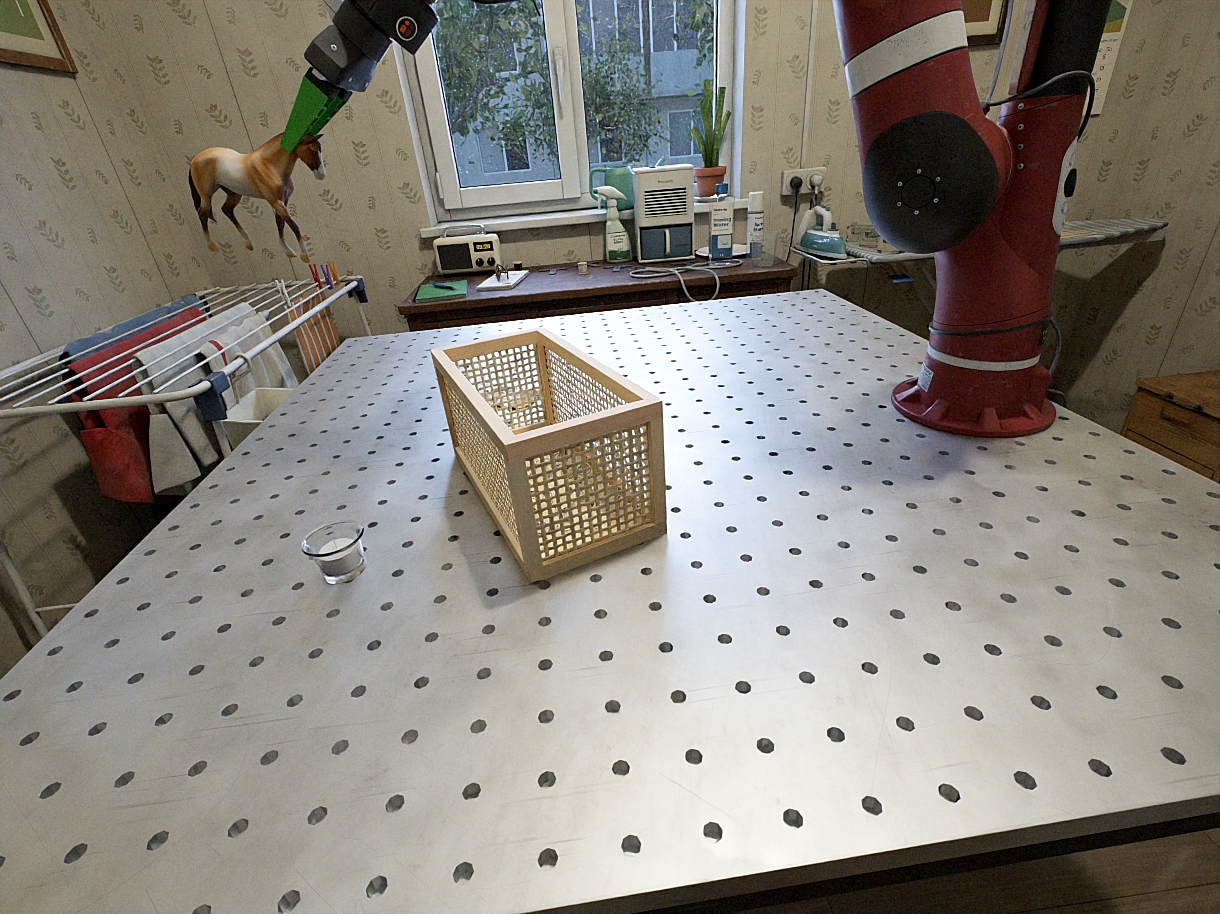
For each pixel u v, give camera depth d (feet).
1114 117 6.666
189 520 2.411
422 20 2.025
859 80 1.856
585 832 1.196
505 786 1.295
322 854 1.197
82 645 1.799
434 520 2.269
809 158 6.578
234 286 6.124
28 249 4.409
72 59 4.942
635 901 1.105
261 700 1.559
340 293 5.501
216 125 5.919
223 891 1.149
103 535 4.797
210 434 4.468
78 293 4.814
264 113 5.908
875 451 2.481
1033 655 1.497
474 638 1.699
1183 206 6.328
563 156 6.629
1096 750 1.265
